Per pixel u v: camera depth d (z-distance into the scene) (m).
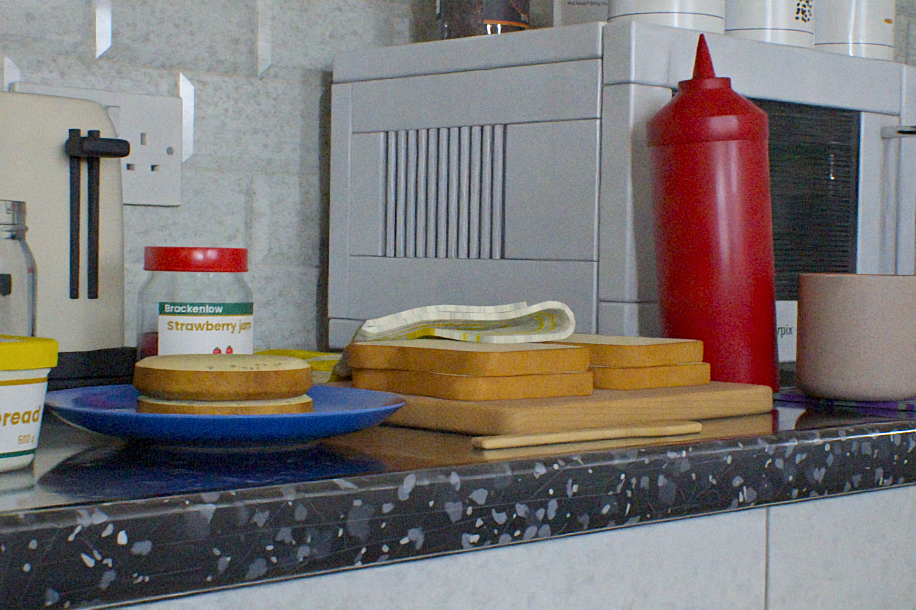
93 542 0.606
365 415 0.778
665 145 1.091
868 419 0.993
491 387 0.887
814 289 1.070
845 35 1.429
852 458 0.943
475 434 0.865
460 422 0.870
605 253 1.163
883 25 1.438
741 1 1.351
